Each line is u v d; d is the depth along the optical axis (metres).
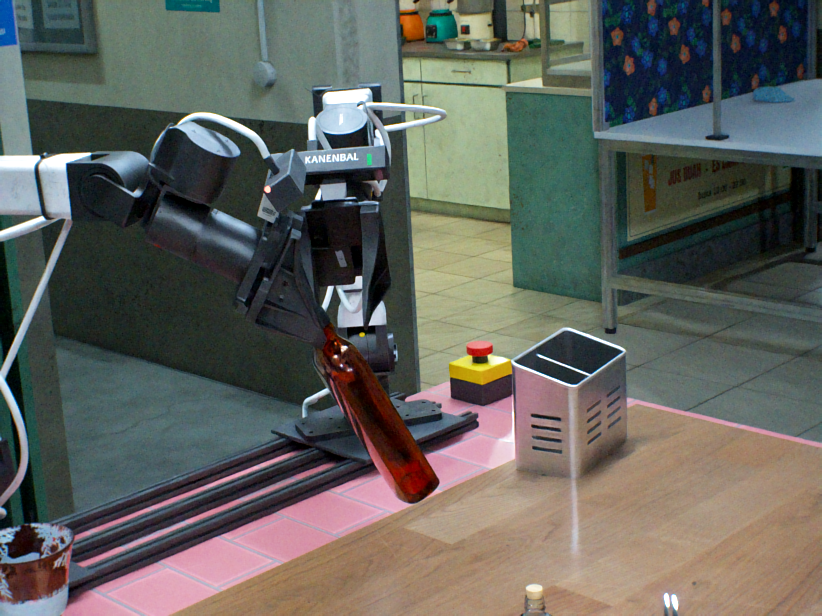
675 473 1.910
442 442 2.072
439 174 7.912
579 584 1.622
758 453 1.959
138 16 5.274
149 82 5.311
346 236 1.593
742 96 6.169
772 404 4.818
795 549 1.674
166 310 5.542
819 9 6.655
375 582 1.657
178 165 1.438
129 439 4.864
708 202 6.417
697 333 5.624
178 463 4.625
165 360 5.617
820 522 1.739
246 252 1.464
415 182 8.053
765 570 1.628
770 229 6.792
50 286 6.095
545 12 6.033
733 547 1.688
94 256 5.812
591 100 5.931
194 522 1.800
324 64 4.642
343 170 1.547
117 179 1.452
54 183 1.475
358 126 1.612
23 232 1.586
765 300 5.173
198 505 1.878
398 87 4.807
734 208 6.577
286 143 4.851
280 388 5.153
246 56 4.900
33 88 5.864
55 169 1.471
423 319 6.038
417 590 1.632
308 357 5.008
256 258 1.456
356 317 2.000
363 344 2.006
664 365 5.276
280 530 1.814
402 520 1.818
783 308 5.120
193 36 5.076
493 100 7.532
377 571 1.684
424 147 7.949
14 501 3.509
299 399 5.091
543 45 6.069
